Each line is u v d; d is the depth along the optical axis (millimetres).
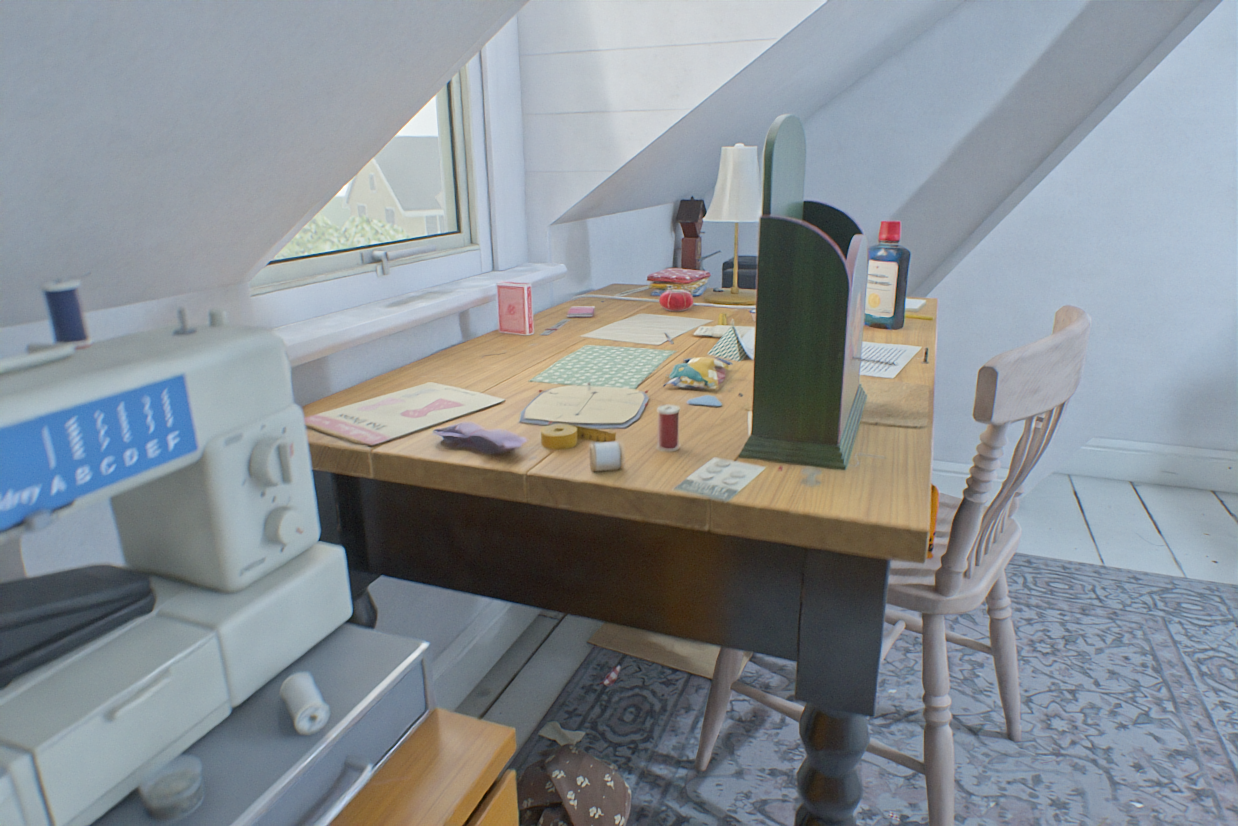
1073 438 2262
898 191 2600
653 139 1613
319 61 651
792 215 889
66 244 674
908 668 1650
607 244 2090
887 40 2190
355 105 753
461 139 1534
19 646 527
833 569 749
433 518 940
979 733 1463
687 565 832
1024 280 2192
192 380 579
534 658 1708
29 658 532
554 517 876
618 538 854
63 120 535
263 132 699
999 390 921
